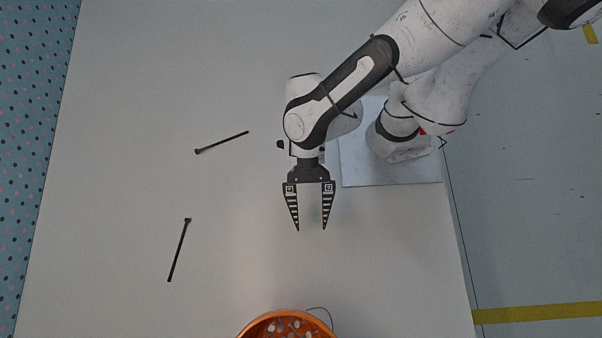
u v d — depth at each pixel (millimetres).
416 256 935
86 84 1106
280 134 1052
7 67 884
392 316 885
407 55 443
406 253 937
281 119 1069
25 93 939
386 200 986
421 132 906
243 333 623
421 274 920
